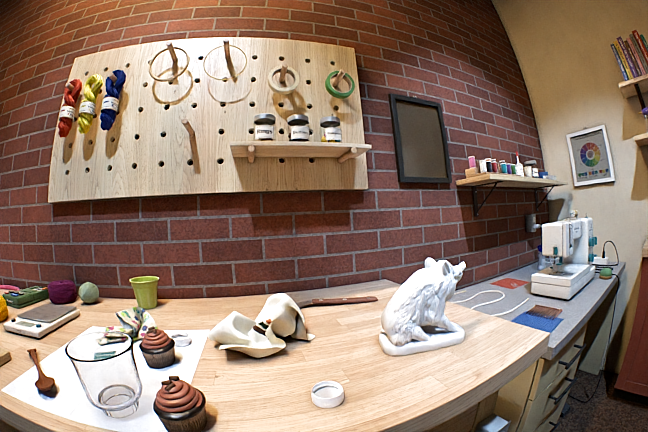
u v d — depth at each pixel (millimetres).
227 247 778
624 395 436
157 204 717
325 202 882
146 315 440
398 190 970
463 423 314
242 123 778
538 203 1297
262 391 286
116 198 672
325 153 801
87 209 632
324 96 867
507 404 488
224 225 779
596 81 840
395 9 1060
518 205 1216
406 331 369
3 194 473
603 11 582
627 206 768
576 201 1128
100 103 624
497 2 1379
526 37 1253
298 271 840
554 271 746
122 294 655
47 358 214
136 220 691
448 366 309
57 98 581
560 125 1183
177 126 714
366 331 481
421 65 1065
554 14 950
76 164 593
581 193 1088
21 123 510
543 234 750
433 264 426
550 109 1235
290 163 817
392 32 1034
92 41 625
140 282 570
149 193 679
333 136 758
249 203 807
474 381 256
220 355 382
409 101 999
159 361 307
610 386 584
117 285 652
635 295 662
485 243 1106
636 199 705
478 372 274
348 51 910
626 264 757
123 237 673
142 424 174
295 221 848
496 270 1127
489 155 1157
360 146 753
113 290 645
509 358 283
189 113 727
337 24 949
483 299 853
